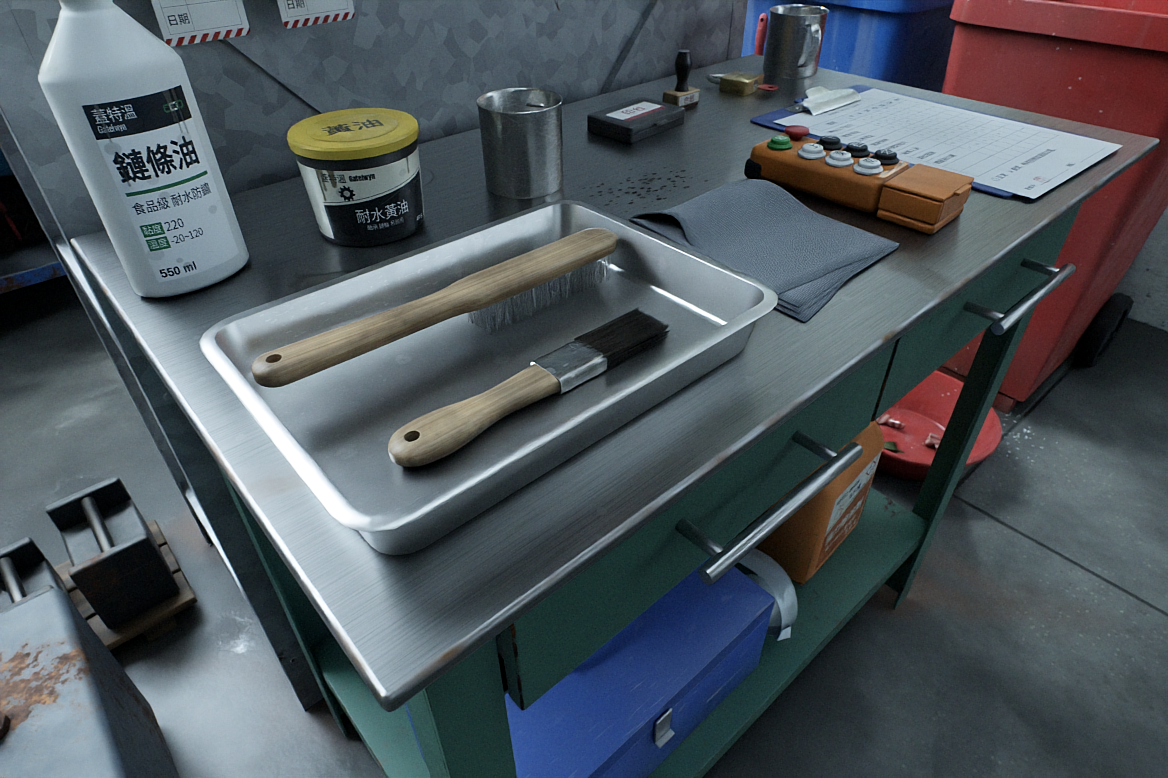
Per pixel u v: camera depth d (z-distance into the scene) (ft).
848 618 3.467
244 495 1.201
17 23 1.780
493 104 2.207
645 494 1.185
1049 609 4.176
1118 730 3.607
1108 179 2.268
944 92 4.823
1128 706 3.706
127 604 3.961
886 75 5.076
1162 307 6.430
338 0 2.130
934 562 4.458
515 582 1.048
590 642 1.467
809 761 3.506
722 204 1.955
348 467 1.228
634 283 1.727
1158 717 3.657
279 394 1.395
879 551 3.721
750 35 5.714
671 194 2.192
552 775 2.339
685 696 2.686
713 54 3.546
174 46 2.024
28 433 5.567
